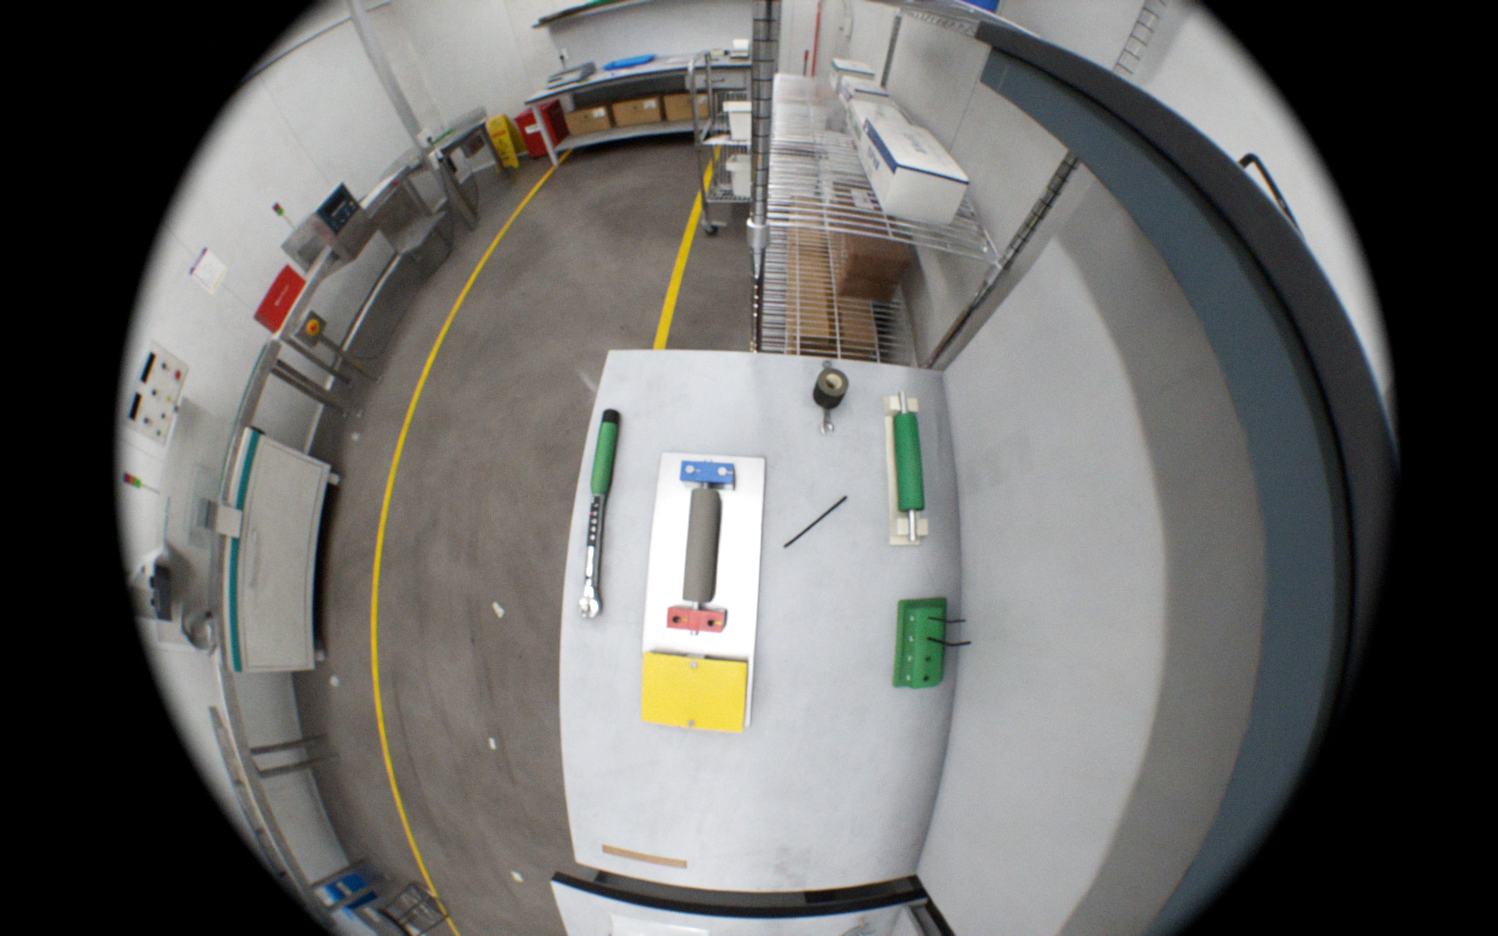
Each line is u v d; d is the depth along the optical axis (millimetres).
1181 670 108
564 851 766
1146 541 180
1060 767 188
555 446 1341
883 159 424
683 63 1458
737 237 1731
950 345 677
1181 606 129
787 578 497
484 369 1463
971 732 361
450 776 822
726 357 607
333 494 1218
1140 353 188
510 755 920
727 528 506
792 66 1775
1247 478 84
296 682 736
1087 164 89
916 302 932
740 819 370
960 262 664
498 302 1607
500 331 1537
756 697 441
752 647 454
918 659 413
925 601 481
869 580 496
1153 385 178
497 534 1220
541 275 1661
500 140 1935
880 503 533
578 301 1584
